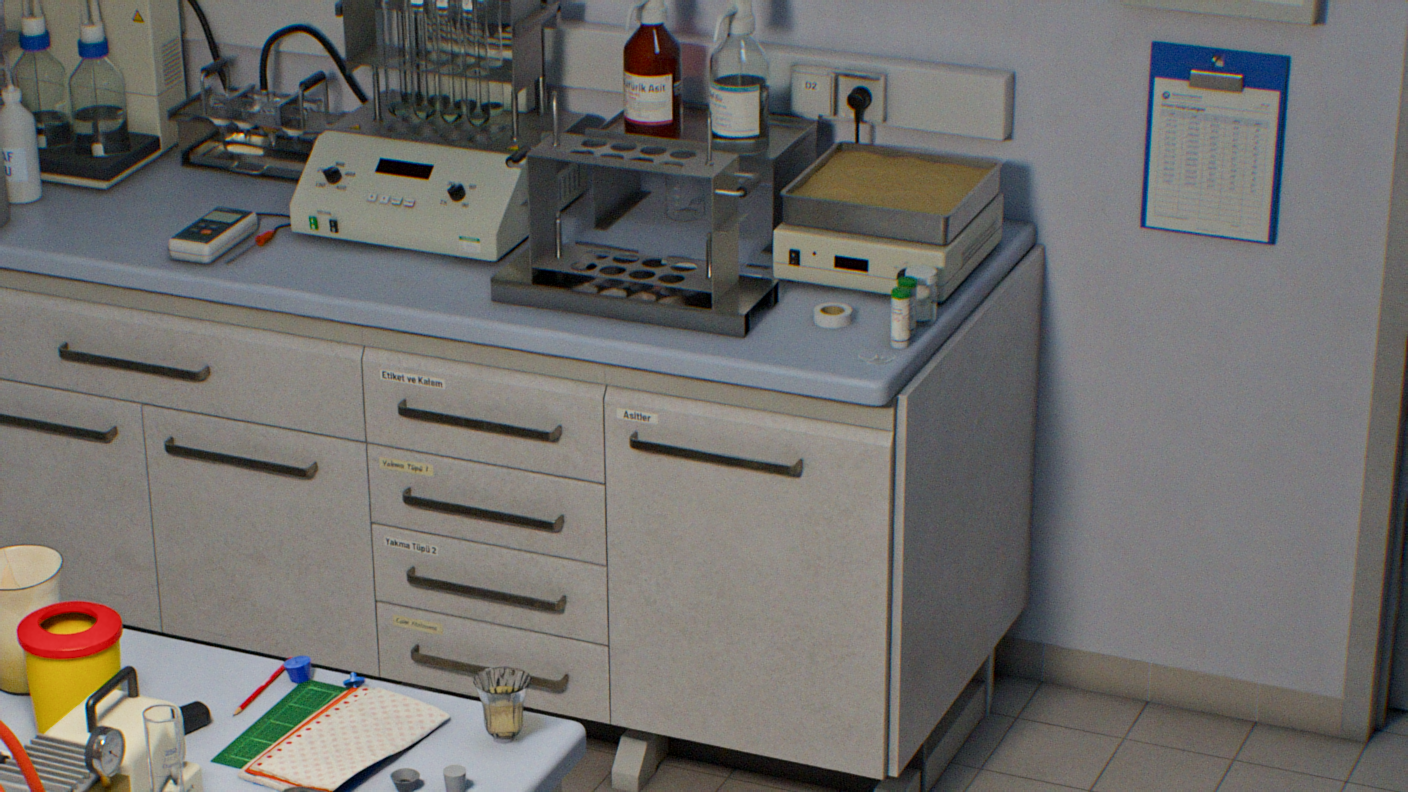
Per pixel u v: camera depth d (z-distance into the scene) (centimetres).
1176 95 572.3
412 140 597.8
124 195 621.9
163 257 594.5
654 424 562.7
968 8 582.7
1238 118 569.3
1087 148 584.7
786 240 569.7
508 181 585.7
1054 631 630.2
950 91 585.6
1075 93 581.1
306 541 605.8
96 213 614.4
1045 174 590.2
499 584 591.4
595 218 598.4
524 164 587.0
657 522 571.2
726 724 583.6
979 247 574.4
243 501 608.0
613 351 555.7
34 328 611.2
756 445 555.9
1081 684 632.5
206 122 638.5
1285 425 591.6
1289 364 586.2
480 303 571.3
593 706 594.3
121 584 629.3
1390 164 562.6
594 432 568.6
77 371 611.3
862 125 601.3
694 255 586.8
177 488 613.3
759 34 602.1
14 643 452.8
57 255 597.6
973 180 575.9
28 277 607.6
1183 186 578.8
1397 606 611.1
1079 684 632.7
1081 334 600.8
